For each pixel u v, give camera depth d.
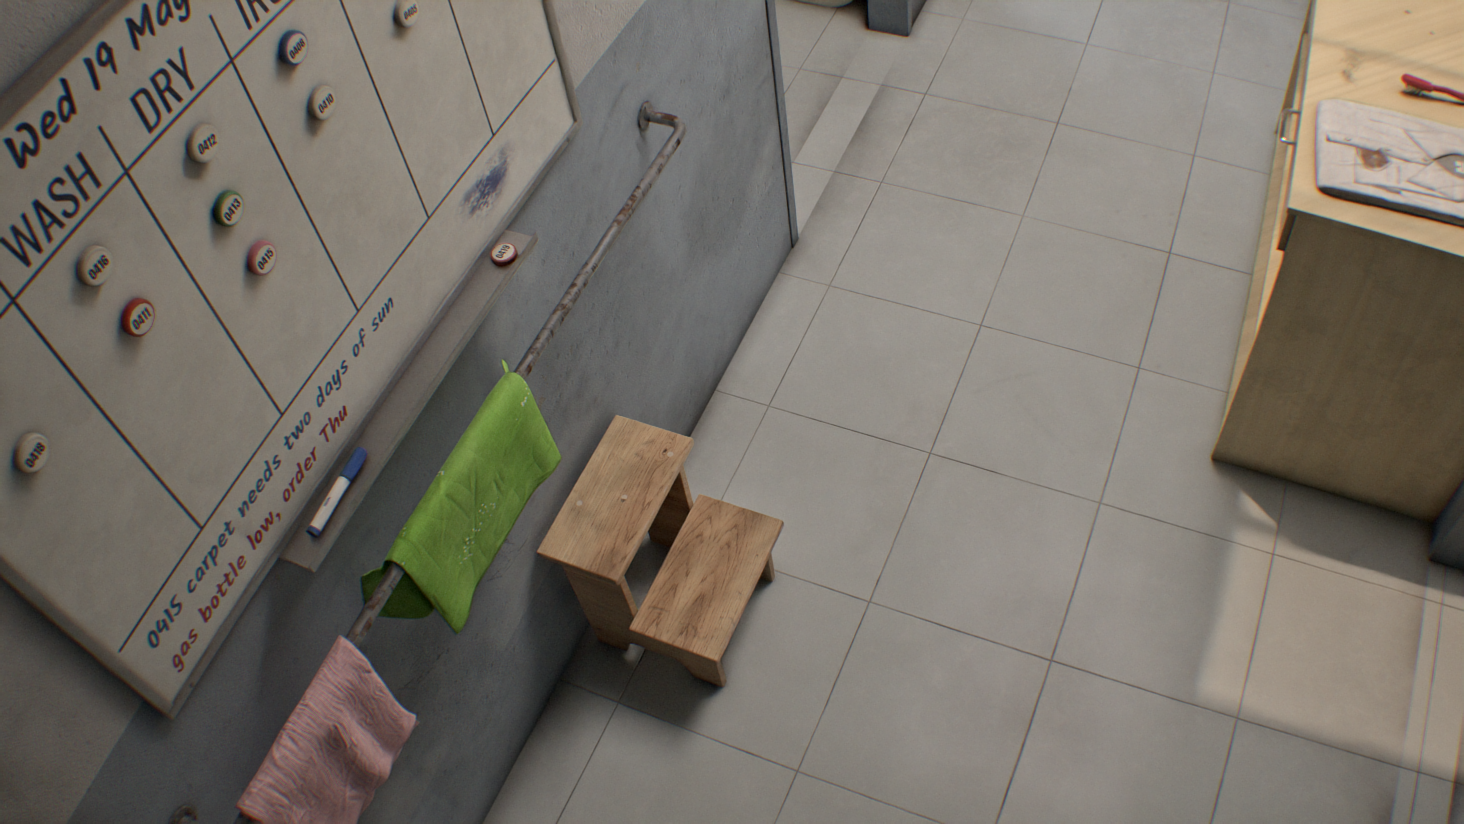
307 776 1.491
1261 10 3.557
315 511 1.512
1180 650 2.355
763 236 2.900
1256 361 2.313
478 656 2.105
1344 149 2.010
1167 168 3.168
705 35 2.276
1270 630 2.352
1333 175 1.978
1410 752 2.151
